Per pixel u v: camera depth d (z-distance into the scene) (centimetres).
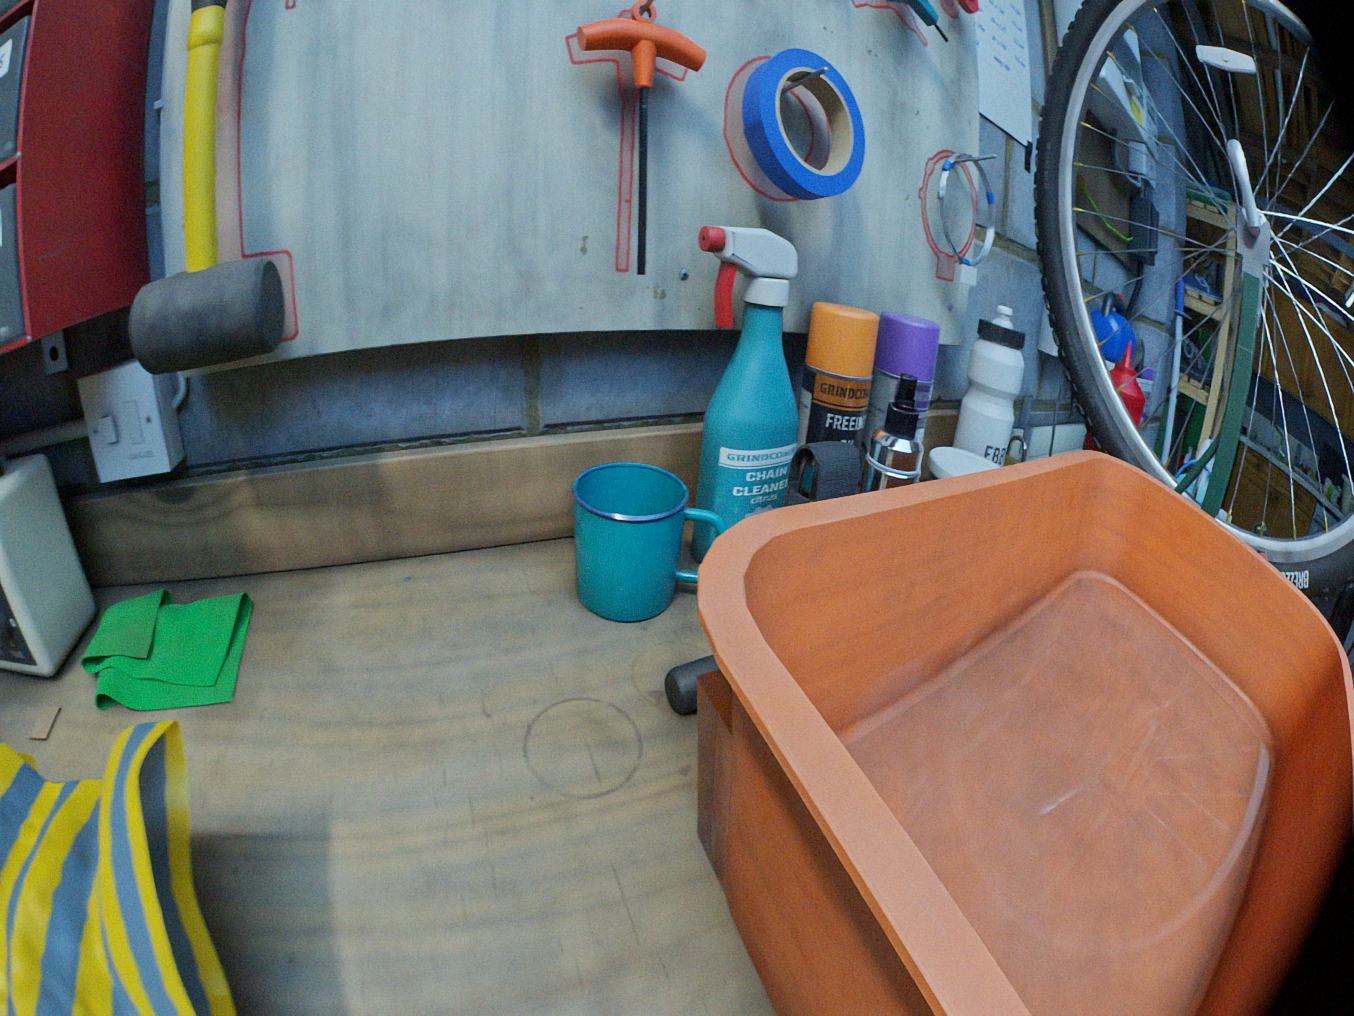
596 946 17.7
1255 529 19.3
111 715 23.7
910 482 35.1
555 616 37.7
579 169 34.0
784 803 12.5
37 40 9.9
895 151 39.3
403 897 19.0
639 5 27.6
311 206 29.8
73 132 16.5
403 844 21.4
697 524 42.9
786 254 34.7
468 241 33.9
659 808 24.0
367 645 33.9
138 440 31.2
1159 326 66.1
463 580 41.2
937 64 36.4
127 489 34.2
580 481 38.9
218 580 38.7
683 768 26.2
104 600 33.7
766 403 37.2
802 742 10.1
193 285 23.6
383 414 40.6
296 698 28.8
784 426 38.2
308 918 17.0
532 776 25.7
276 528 39.0
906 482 35.0
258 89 25.2
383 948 16.6
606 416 46.3
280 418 38.1
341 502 40.0
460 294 35.2
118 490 34.0
